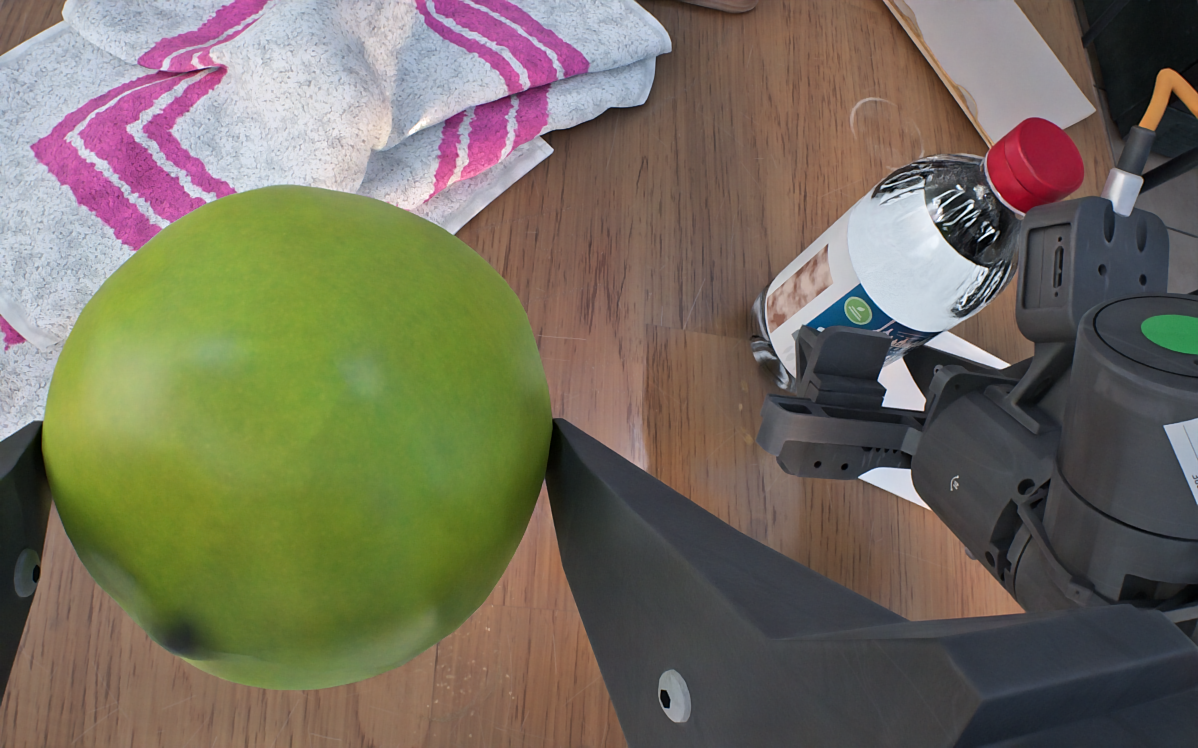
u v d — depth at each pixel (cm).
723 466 43.9
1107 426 20.8
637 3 52.5
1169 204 177.1
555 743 37.4
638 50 48.7
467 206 44.2
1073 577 22.7
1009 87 58.1
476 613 38.4
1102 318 22.4
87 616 33.9
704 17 53.6
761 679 8.2
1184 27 158.8
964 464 29.1
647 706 10.3
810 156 52.1
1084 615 6.6
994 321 52.0
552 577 39.8
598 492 11.2
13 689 32.2
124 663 33.7
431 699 36.7
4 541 9.3
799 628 8.3
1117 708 6.5
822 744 7.4
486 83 44.0
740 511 43.4
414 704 36.4
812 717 7.5
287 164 38.5
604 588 11.2
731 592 8.8
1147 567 21.0
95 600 34.2
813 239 50.1
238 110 39.5
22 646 32.8
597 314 44.8
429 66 44.2
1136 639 6.4
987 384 30.9
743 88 52.5
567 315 44.3
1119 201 26.2
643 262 46.5
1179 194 179.5
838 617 8.5
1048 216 27.0
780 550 43.2
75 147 38.2
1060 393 28.4
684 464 43.4
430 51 44.7
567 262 45.3
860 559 44.3
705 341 45.9
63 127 39.1
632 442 43.0
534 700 37.8
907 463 33.2
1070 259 25.9
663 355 45.0
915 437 31.5
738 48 53.5
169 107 39.2
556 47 46.4
